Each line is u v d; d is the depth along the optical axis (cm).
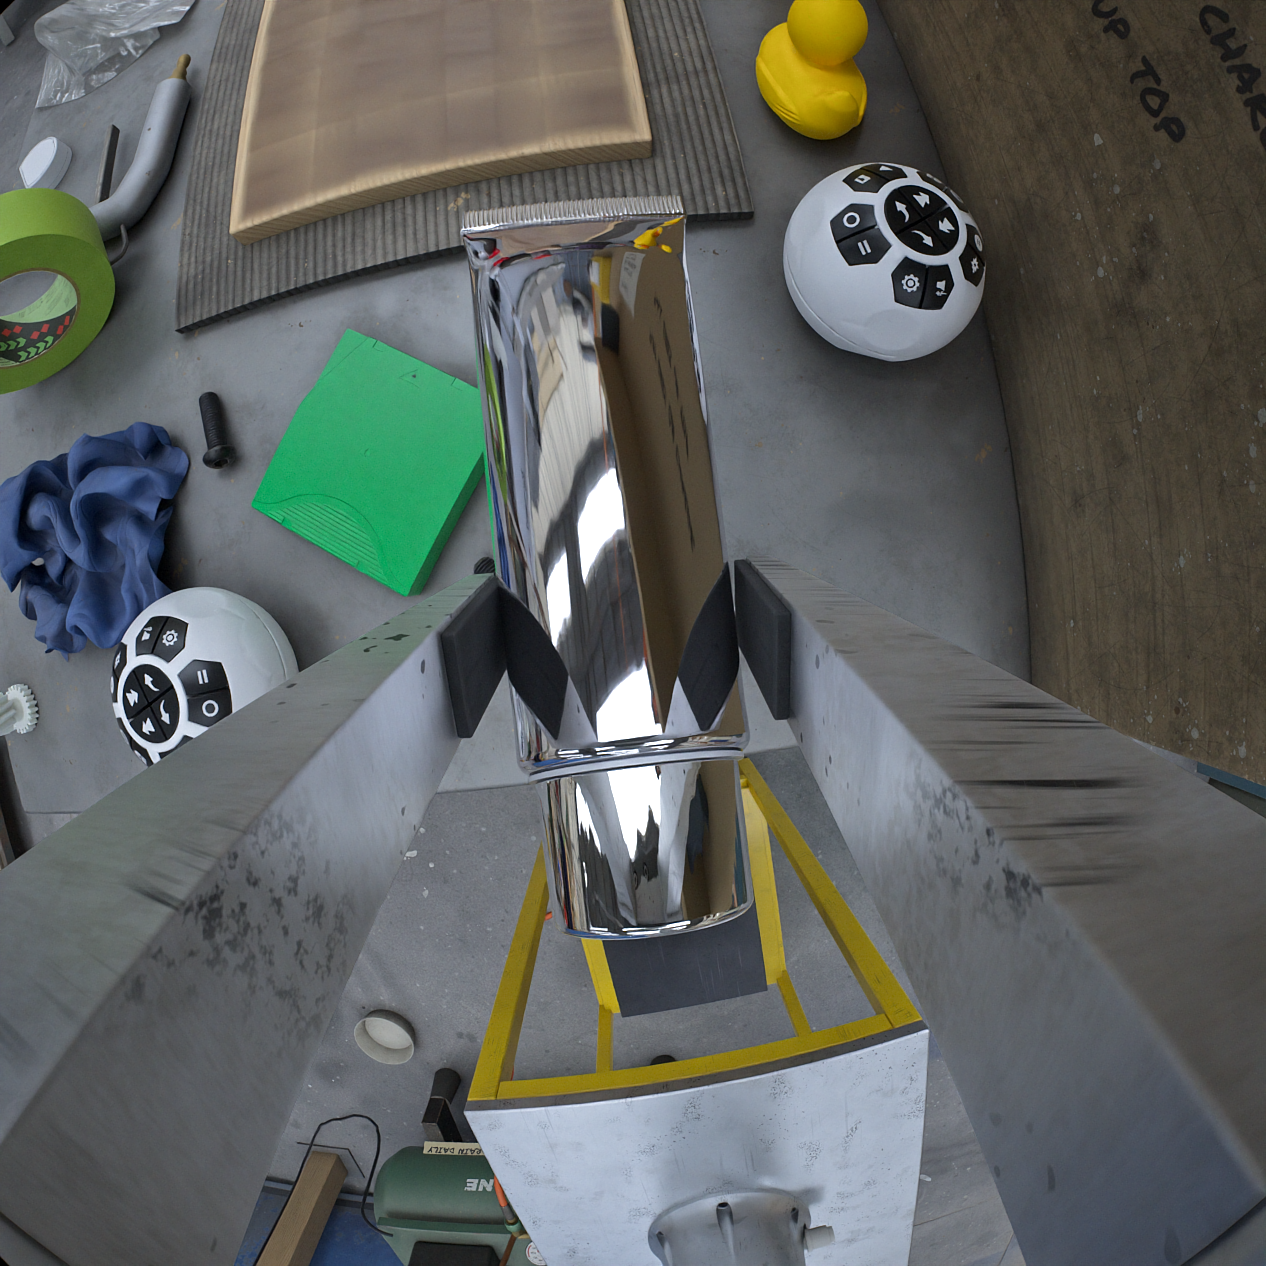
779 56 25.7
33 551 27.3
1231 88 10.0
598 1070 97.3
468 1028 131.1
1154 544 21.9
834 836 128.3
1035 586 31.8
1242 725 17.5
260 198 26.6
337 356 29.0
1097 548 25.9
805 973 131.7
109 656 31.8
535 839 126.5
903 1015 45.3
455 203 28.9
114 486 27.5
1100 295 21.4
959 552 32.6
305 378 30.7
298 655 32.1
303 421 28.8
